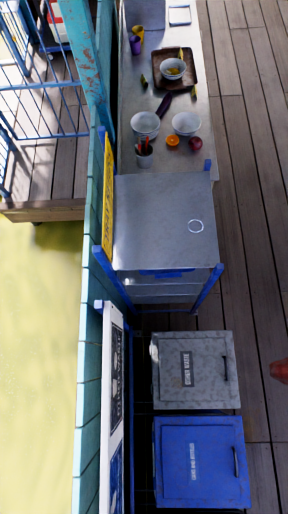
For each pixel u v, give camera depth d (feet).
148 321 7.317
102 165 4.776
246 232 7.937
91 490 3.223
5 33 9.060
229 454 4.619
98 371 3.862
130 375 5.573
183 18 6.840
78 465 2.844
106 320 3.287
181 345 5.230
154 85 6.083
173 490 4.506
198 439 4.719
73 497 2.769
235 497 4.422
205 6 11.208
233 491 4.450
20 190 8.871
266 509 5.870
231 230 7.980
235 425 4.774
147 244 3.985
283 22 10.658
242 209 8.174
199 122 5.553
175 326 7.229
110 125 4.889
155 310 6.998
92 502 3.250
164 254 3.921
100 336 4.089
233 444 4.662
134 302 6.304
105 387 3.053
